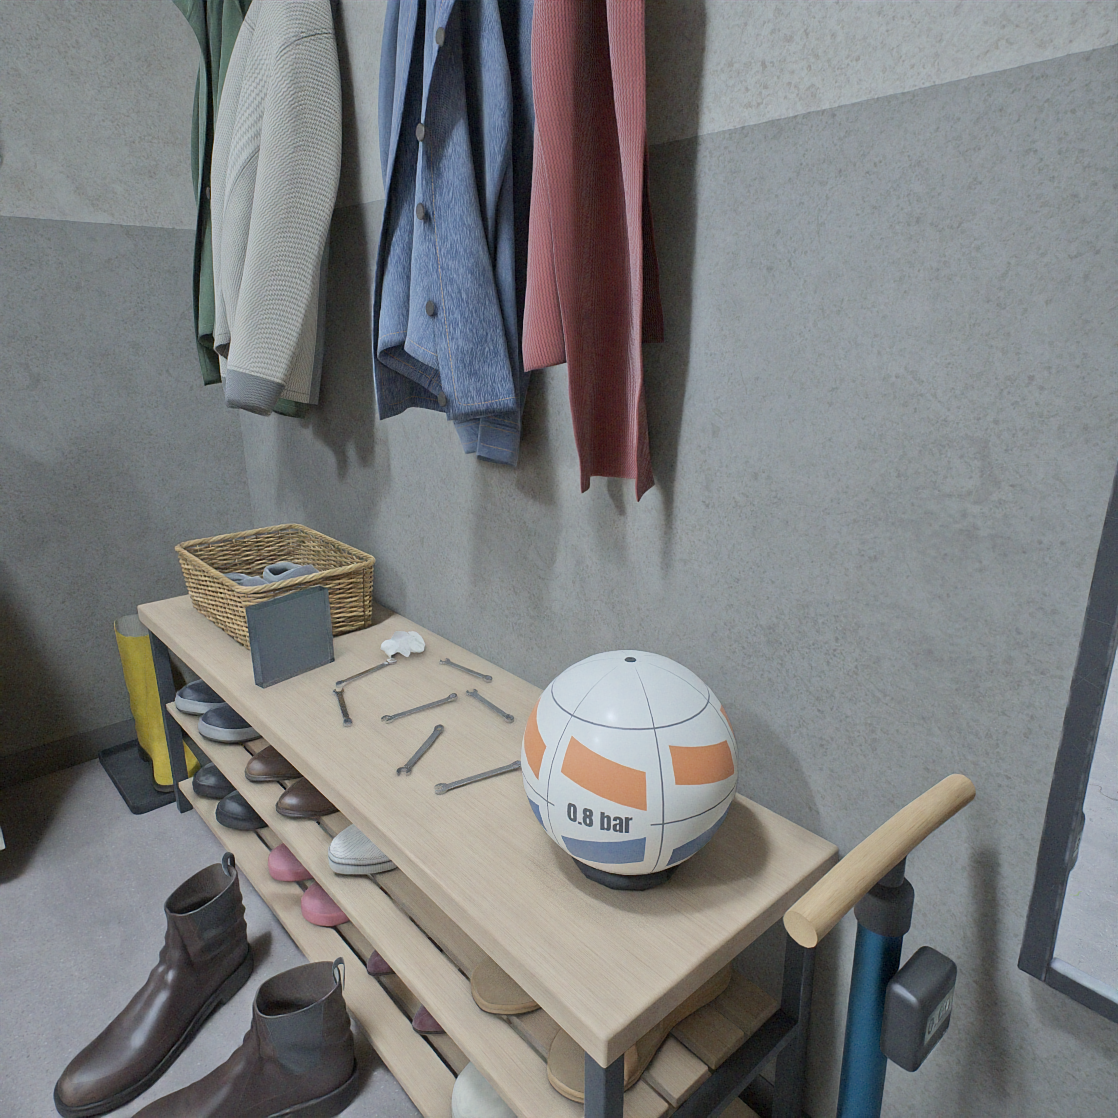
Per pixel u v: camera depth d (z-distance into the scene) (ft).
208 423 6.215
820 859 2.745
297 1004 3.521
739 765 3.115
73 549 5.798
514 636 4.098
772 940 3.172
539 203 2.739
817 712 2.792
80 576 5.866
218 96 4.386
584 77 2.645
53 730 5.980
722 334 2.773
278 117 3.812
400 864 2.838
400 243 3.185
